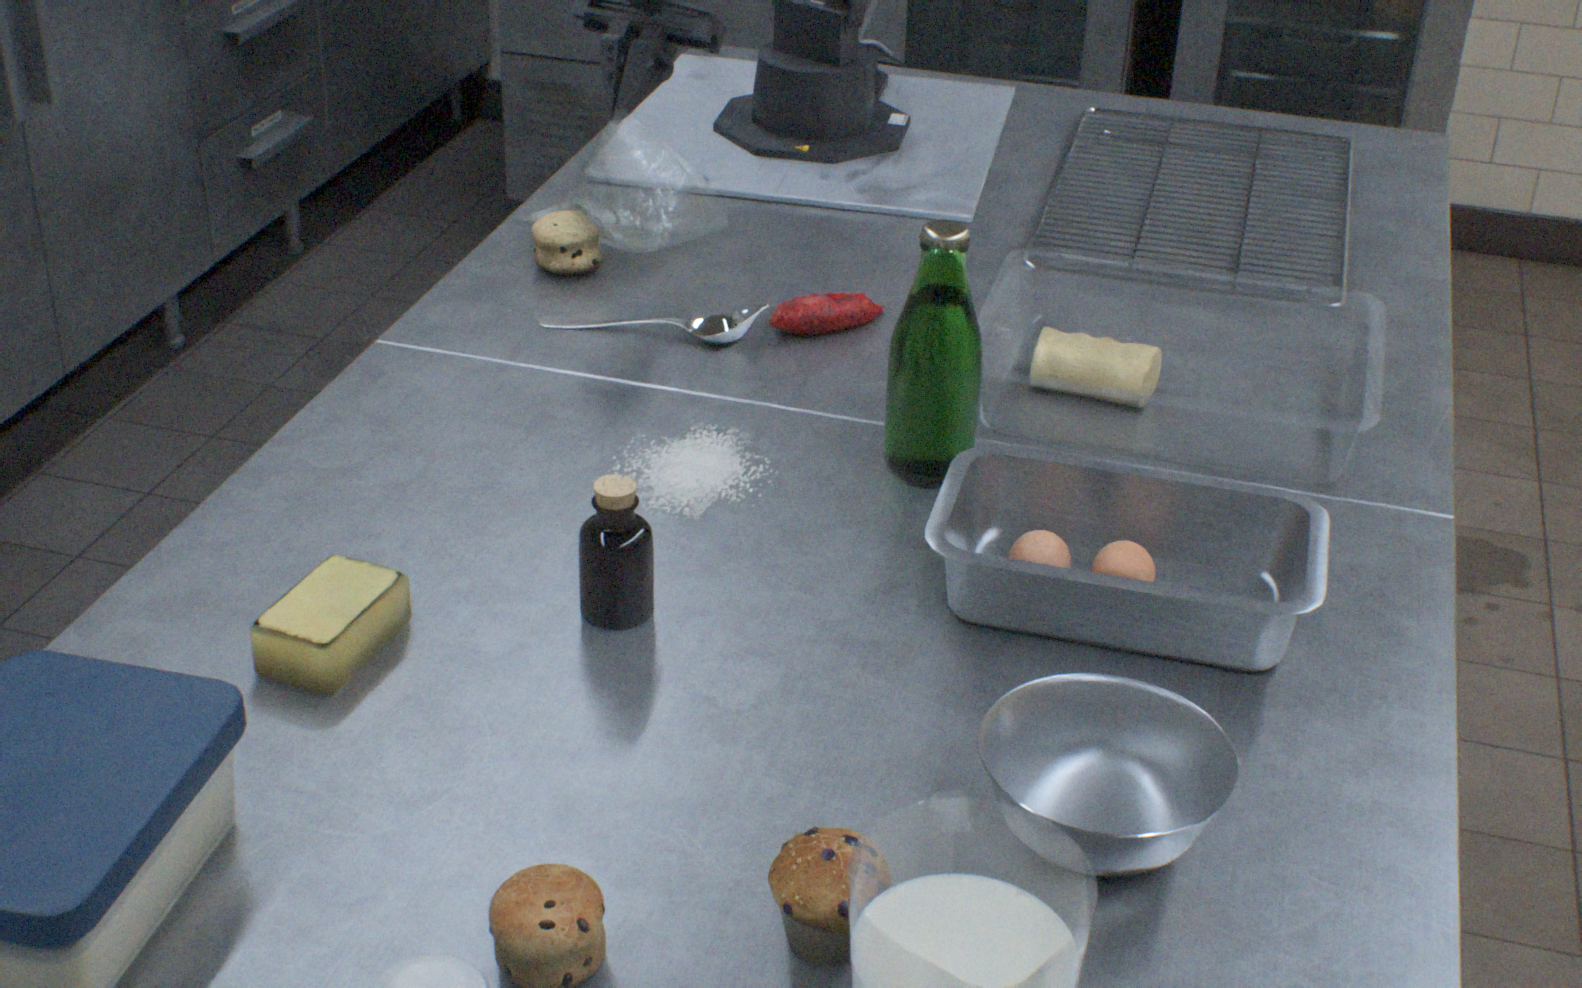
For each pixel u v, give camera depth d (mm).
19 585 2950
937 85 2285
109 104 3199
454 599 1351
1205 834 1164
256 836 1135
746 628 1333
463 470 1503
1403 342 1752
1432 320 1794
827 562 1407
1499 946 2384
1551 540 3208
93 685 1108
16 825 1004
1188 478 1398
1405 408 1642
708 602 1358
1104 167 2061
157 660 1279
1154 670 1306
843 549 1423
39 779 1036
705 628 1331
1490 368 3746
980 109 2219
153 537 3077
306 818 1150
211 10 3447
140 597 1341
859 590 1377
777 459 1533
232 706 1096
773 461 1530
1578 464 3432
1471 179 4159
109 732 1072
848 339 1720
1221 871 1136
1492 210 4174
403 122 4254
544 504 1464
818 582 1384
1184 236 1906
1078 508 1420
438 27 4345
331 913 1082
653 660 1297
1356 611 1375
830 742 1228
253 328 3720
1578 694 2840
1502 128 4091
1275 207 2017
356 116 4039
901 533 1445
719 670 1290
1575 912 2441
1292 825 1173
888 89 2268
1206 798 1143
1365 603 1384
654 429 1569
